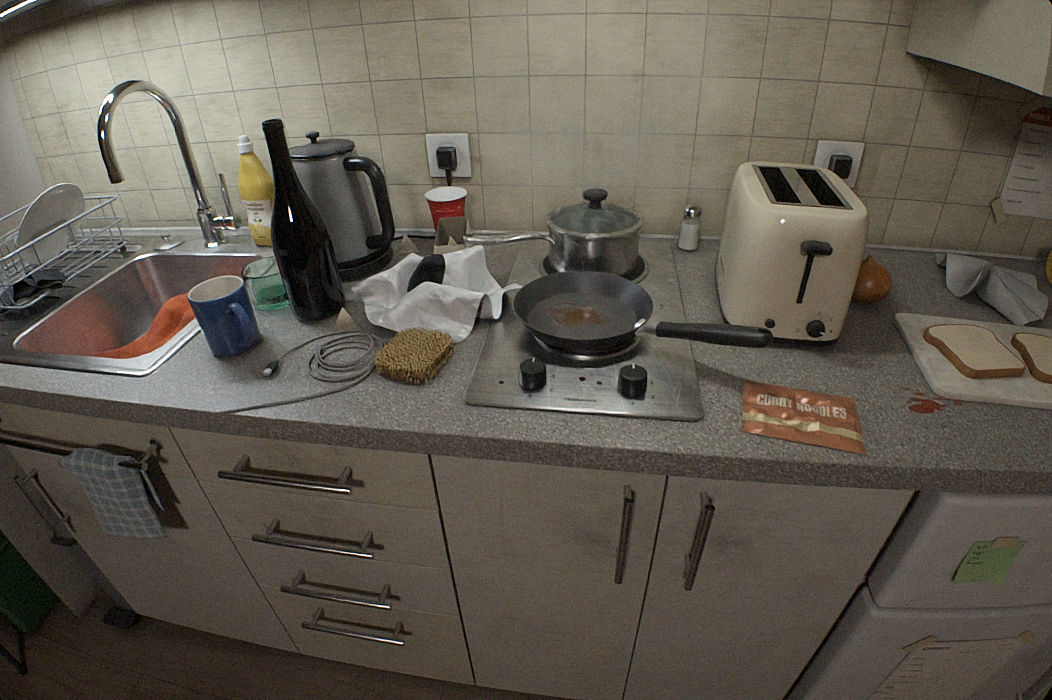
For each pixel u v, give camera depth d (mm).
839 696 851
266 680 1216
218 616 1098
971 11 619
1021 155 856
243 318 714
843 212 645
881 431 589
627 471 606
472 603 880
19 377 737
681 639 853
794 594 745
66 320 934
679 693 969
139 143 1115
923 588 657
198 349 784
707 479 639
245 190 1028
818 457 563
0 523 1100
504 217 1094
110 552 1027
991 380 637
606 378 682
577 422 624
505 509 727
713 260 971
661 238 1062
